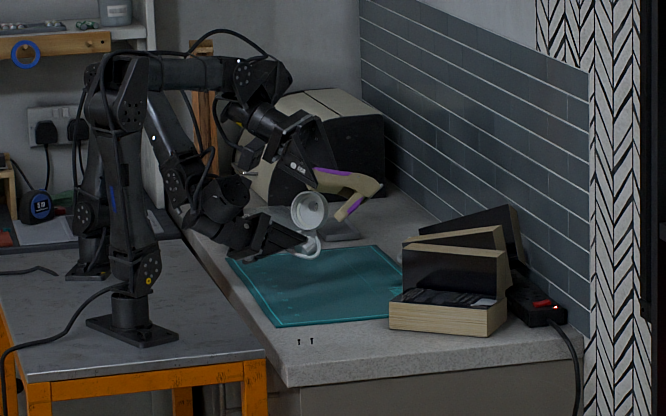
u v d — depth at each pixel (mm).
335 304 3497
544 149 3385
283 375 3200
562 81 3265
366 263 3767
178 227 4450
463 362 3233
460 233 3448
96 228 3681
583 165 3199
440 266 3408
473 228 3530
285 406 3329
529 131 3462
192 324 3347
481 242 3421
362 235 3995
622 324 3092
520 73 3480
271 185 4249
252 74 3382
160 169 3506
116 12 4322
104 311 3444
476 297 3346
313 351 3237
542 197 3418
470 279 3391
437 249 3421
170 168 3486
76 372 3127
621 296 3086
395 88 4356
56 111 4483
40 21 4464
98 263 3705
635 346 3044
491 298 3340
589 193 3187
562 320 3330
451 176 3972
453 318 3291
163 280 3633
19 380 4143
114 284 3618
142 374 3156
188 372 3174
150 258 3270
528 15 3420
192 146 3504
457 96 3882
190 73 3296
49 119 4490
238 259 3543
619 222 3068
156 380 3164
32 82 4499
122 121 3182
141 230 3260
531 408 3282
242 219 3497
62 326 3362
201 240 4002
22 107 4506
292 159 3380
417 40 4141
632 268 3029
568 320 3336
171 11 4535
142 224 3262
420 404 3236
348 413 3212
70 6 4482
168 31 4543
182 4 4537
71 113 4498
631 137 2988
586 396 3288
